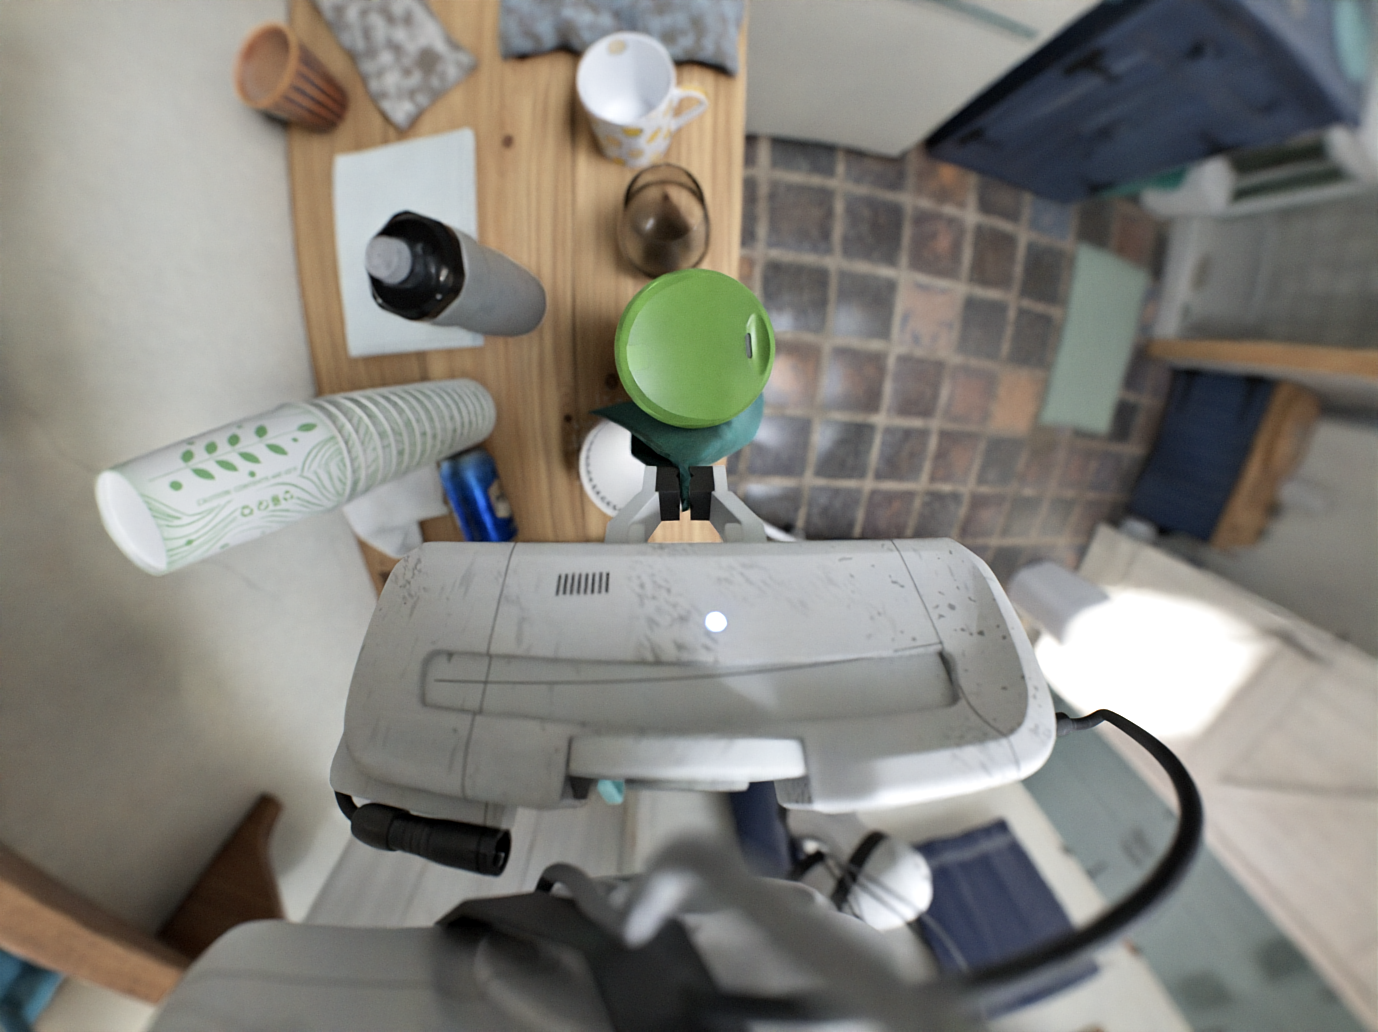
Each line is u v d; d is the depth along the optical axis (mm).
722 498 135
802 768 69
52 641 127
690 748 62
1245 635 769
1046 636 1714
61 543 138
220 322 253
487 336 374
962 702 75
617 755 64
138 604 193
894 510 1406
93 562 160
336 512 438
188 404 234
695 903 74
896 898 335
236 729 269
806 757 71
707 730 76
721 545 111
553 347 382
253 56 175
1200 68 275
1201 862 792
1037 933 596
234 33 165
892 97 624
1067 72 427
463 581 103
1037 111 565
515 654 89
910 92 593
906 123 705
